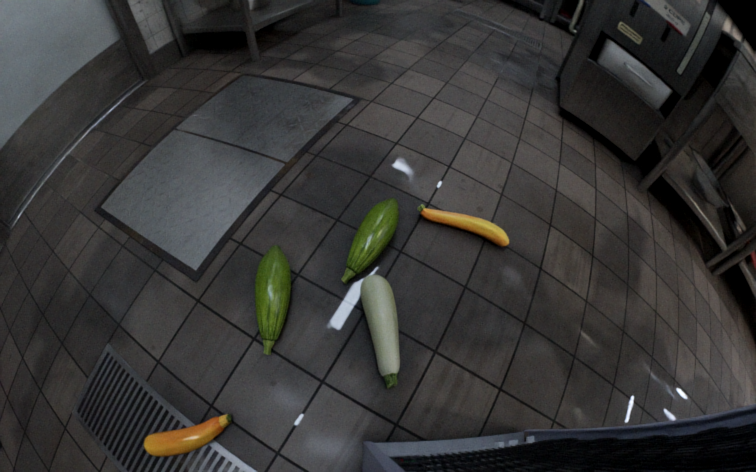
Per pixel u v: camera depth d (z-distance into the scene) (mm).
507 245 612
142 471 480
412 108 764
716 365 474
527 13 1404
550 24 1356
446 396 519
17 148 595
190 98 836
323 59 880
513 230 624
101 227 667
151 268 616
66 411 514
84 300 600
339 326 564
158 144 755
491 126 746
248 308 580
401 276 592
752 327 488
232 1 782
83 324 580
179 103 831
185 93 853
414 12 1115
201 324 572
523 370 526
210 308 582
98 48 639
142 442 499
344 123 741
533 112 789
